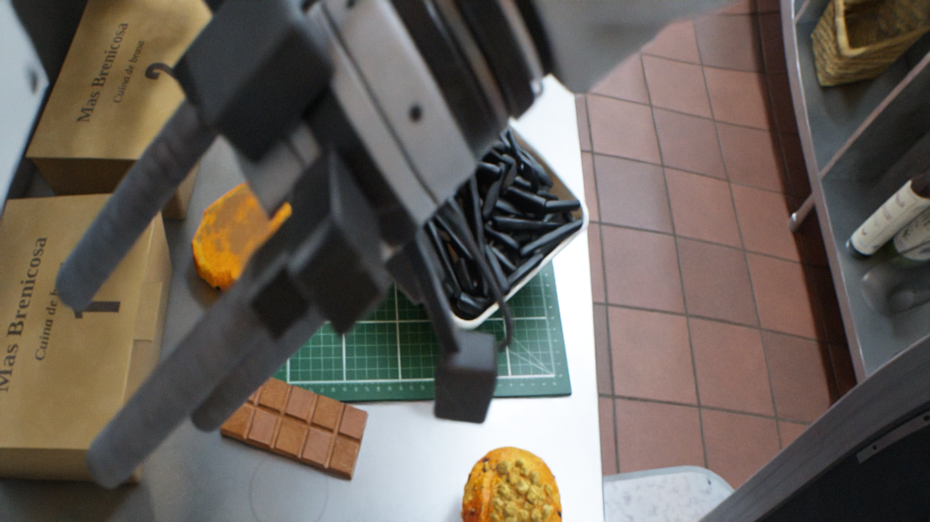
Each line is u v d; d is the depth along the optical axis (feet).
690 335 5.325
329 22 0.539
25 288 1.417
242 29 0.500
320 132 0.554
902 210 4.636
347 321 0.504
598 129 6.054
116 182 1.642
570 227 1.536
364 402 1.613
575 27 0.521
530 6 0.510
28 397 1.328
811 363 5.311
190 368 0.621
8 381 1.338
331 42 0.537
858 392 2.260
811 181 5.384
